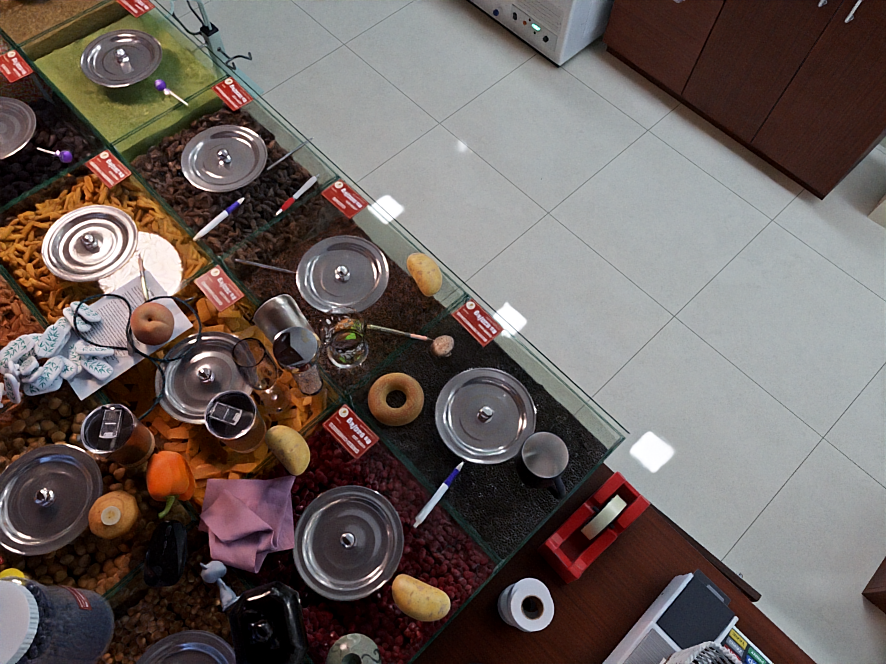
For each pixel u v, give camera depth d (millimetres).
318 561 1133
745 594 1338
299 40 2920
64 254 1385
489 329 1321
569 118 2761
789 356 2310
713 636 1173
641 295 2402
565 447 1126
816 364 2299
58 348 1269
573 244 2491
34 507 1161
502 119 2750
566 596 1293
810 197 2610
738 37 2370
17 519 1153
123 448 1100
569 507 1367
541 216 2543
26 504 1163
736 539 2038
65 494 1172
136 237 1393
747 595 1336
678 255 2480
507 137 2709
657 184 2622
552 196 2586
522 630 1156
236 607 1018
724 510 2075
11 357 1219
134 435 1111
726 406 2225
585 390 2238
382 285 1359
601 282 2422
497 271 2433
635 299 2395
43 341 1232
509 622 1230
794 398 2243
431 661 1239
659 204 2580
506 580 1303
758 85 2429
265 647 986
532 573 1309
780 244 2511
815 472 2135
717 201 2592
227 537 1111
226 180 1477
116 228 1415
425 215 2533
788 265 2471
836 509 2085
